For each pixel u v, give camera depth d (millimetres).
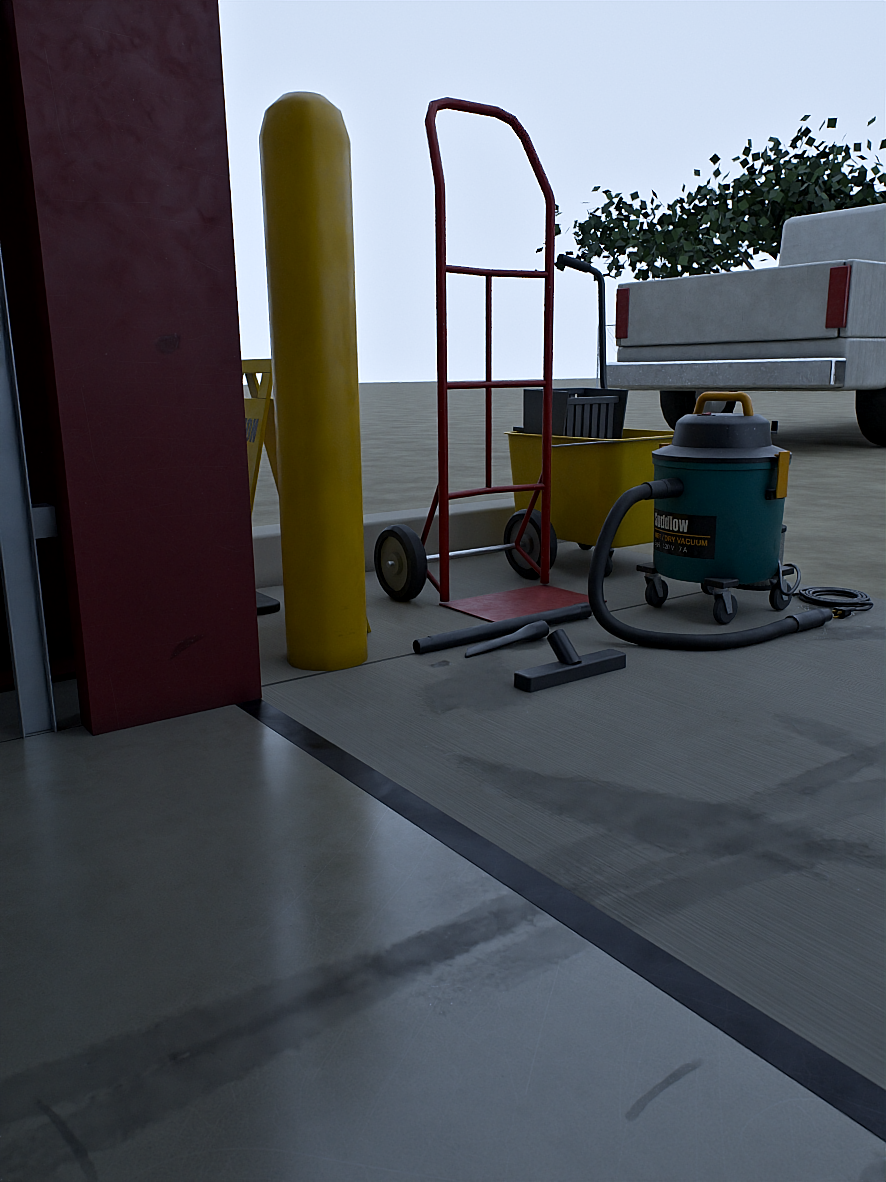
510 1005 895
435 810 1289
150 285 1501
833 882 1102
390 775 1405
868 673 1848
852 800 1309
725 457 2115
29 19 1345
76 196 1417
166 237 1503
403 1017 880
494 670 1892
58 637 1955
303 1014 886
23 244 1791
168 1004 904
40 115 1372
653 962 956
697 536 2181
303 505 1831
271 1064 824
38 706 1592
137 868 1152
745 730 1564
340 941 998
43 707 1597
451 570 2852
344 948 986
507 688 1784
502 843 1199
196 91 1491
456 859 1161
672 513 2215
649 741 1522
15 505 1516
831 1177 706
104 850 1197
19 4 1335
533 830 1232
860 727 1572
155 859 1172
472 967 952
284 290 1747
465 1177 707
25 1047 851
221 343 1584
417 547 2386
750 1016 876
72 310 1441
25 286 1805
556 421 2805
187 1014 889
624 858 1159
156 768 1442
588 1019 875
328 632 1885
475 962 960
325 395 1784
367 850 1186
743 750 1482
